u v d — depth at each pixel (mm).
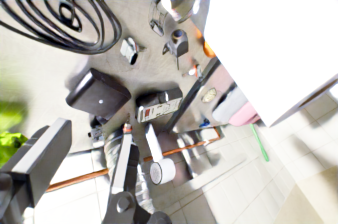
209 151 906
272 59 164
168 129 710
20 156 73
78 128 394
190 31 339
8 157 259
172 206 597
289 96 154
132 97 407
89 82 275
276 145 1416
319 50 139
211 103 686
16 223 66
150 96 421
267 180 1077
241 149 1118
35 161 69
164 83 428
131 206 68
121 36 274
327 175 1176
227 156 976
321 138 1191
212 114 768
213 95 578
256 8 177
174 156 742
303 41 147
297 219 1023
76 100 288
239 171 958
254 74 183
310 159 1241
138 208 73
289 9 159
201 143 854
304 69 144
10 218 62
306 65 144
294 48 150
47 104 303
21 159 72
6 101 263
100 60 288
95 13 230
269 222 849
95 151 555
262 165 1156
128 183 81
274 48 162
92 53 265
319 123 1197
